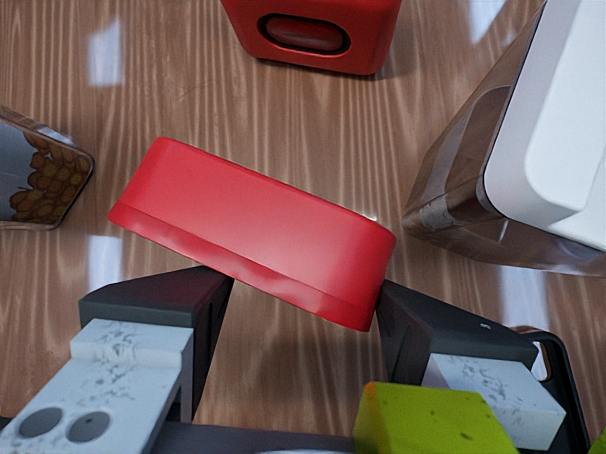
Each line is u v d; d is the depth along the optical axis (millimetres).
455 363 75
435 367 74
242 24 197
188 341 72
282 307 223
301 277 109
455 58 227
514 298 209
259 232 113
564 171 68
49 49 259
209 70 244
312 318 220
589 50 70
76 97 253
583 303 205
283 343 221
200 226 114
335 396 214
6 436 51
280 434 61
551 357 202
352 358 215
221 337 225
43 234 245
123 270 236
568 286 207
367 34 180
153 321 74
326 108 233
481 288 212
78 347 66
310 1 166
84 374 64
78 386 61
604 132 68
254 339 223
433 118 225
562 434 198
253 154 235
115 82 251
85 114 251
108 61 253
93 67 254
